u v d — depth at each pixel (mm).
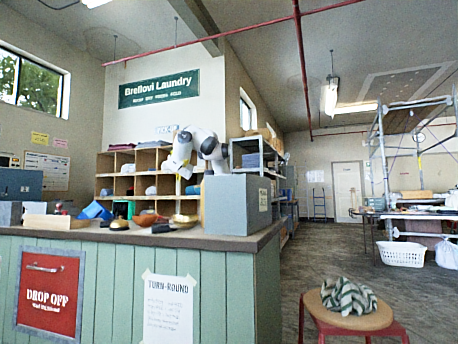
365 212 3506
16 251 1183
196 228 1063
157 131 3571
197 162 3273
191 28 2770
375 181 7809
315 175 8450
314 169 8492
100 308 972
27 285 1128
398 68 4358
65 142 3356
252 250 758
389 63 4182
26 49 2957
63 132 3338
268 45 3618
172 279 873
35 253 1135
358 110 6327
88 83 3752
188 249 865
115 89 3957
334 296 876
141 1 2755
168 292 873
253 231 898
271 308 1009
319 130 8572
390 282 2781
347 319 813
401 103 4130
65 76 3509
